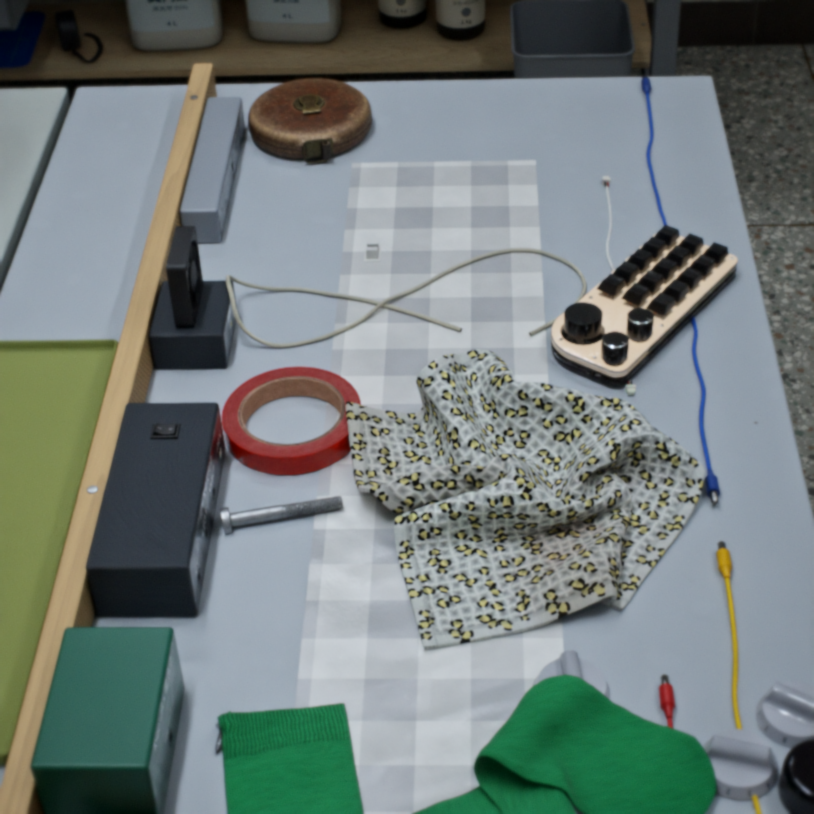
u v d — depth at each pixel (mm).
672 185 1490
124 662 996
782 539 1139
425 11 3053
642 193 1481
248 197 1501
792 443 1215
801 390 2466
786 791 960
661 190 1484
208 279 1404
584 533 1136
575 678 1018
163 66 2969
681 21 3270
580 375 1285
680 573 1118
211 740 1023
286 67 2948
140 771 937
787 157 2970
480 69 2939
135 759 939
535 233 1437
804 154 2976
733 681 1039
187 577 1077
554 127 1576
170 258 1262
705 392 1260
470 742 1013
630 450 1171
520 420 1210
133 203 1500
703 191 1480
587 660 1062
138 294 1323
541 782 970
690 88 1624
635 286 1318
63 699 975
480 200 1481
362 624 1092
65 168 1552
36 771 940
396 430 1229
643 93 1620
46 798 956
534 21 2851
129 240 1454
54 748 947
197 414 1189
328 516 1173
